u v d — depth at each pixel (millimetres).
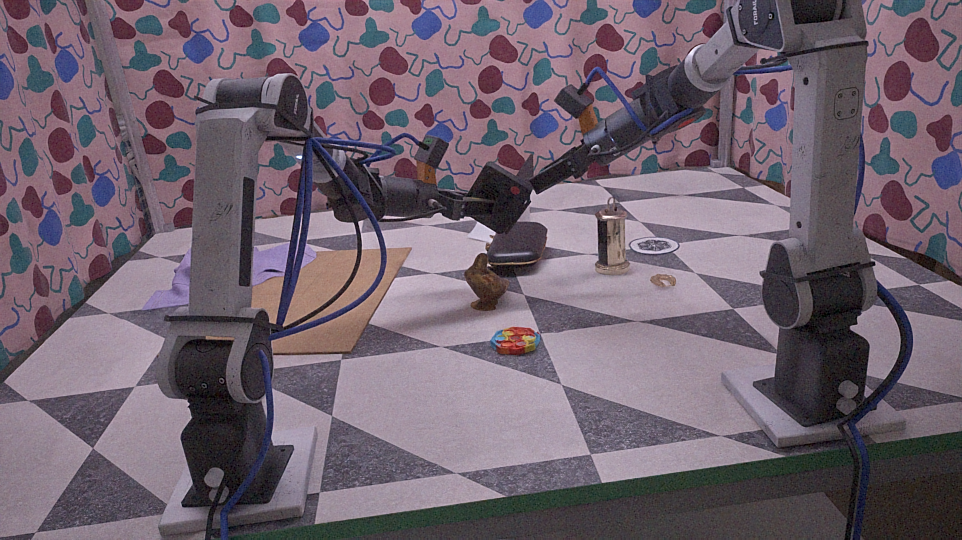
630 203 1517
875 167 1188
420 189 1021
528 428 783
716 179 1627
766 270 729
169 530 670
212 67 1541
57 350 1088
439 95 1634
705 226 1339
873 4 1144
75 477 775
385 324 1066
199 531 675
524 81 1622
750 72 902
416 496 694
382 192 983
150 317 1175
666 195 1547
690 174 1687
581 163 929
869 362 844
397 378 912
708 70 805
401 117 1619
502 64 1615
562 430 773
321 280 1249
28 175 1171
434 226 1493
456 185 1723
